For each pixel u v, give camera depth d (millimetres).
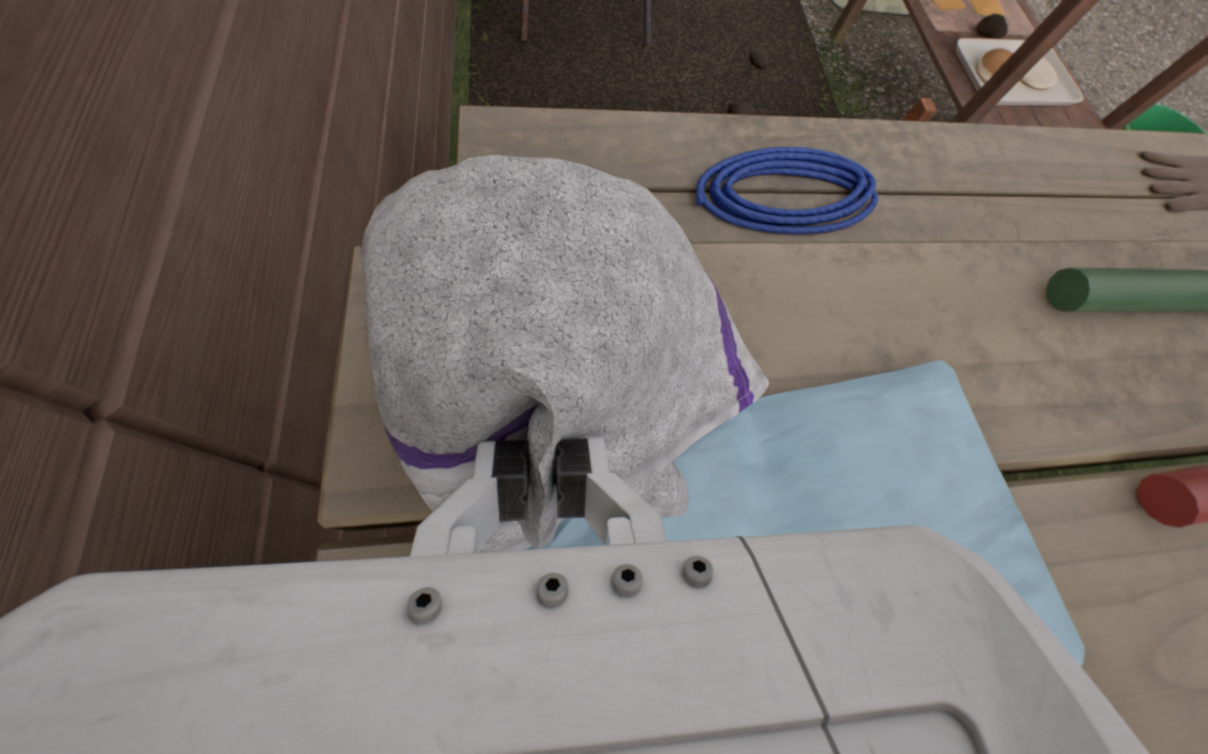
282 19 397
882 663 95
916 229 734
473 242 150
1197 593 254
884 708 89
